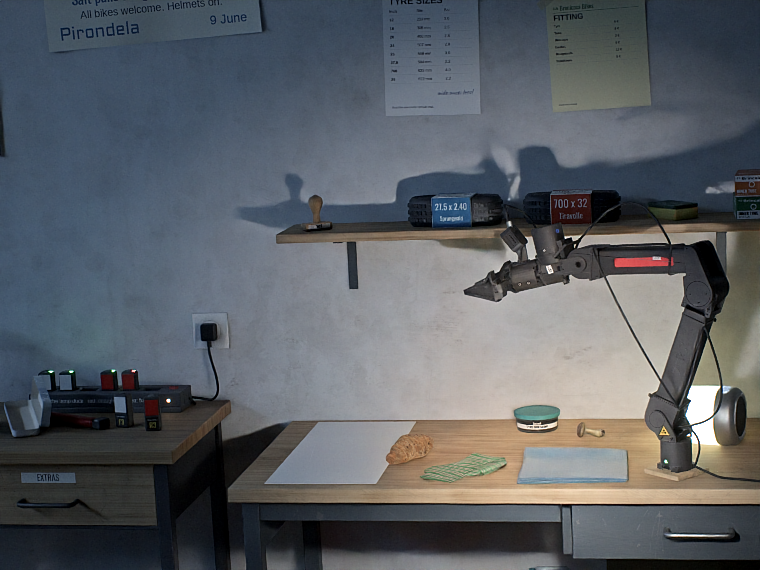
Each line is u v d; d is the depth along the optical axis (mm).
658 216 3463
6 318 3872
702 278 3043
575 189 3520
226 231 3739
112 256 3799
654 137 3531
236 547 3863
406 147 3632
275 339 3761
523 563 3742
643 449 3366
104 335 3835
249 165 3704
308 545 3768
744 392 3587
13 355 3885
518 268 3264
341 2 3605
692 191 3536
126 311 3815
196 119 3708
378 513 3223
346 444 3526
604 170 3562
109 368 3846
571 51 3530
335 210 3685
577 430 3474
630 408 3638
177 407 3683
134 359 3831
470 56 3571
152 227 3770
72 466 3429
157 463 3366
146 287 3796
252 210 3720
